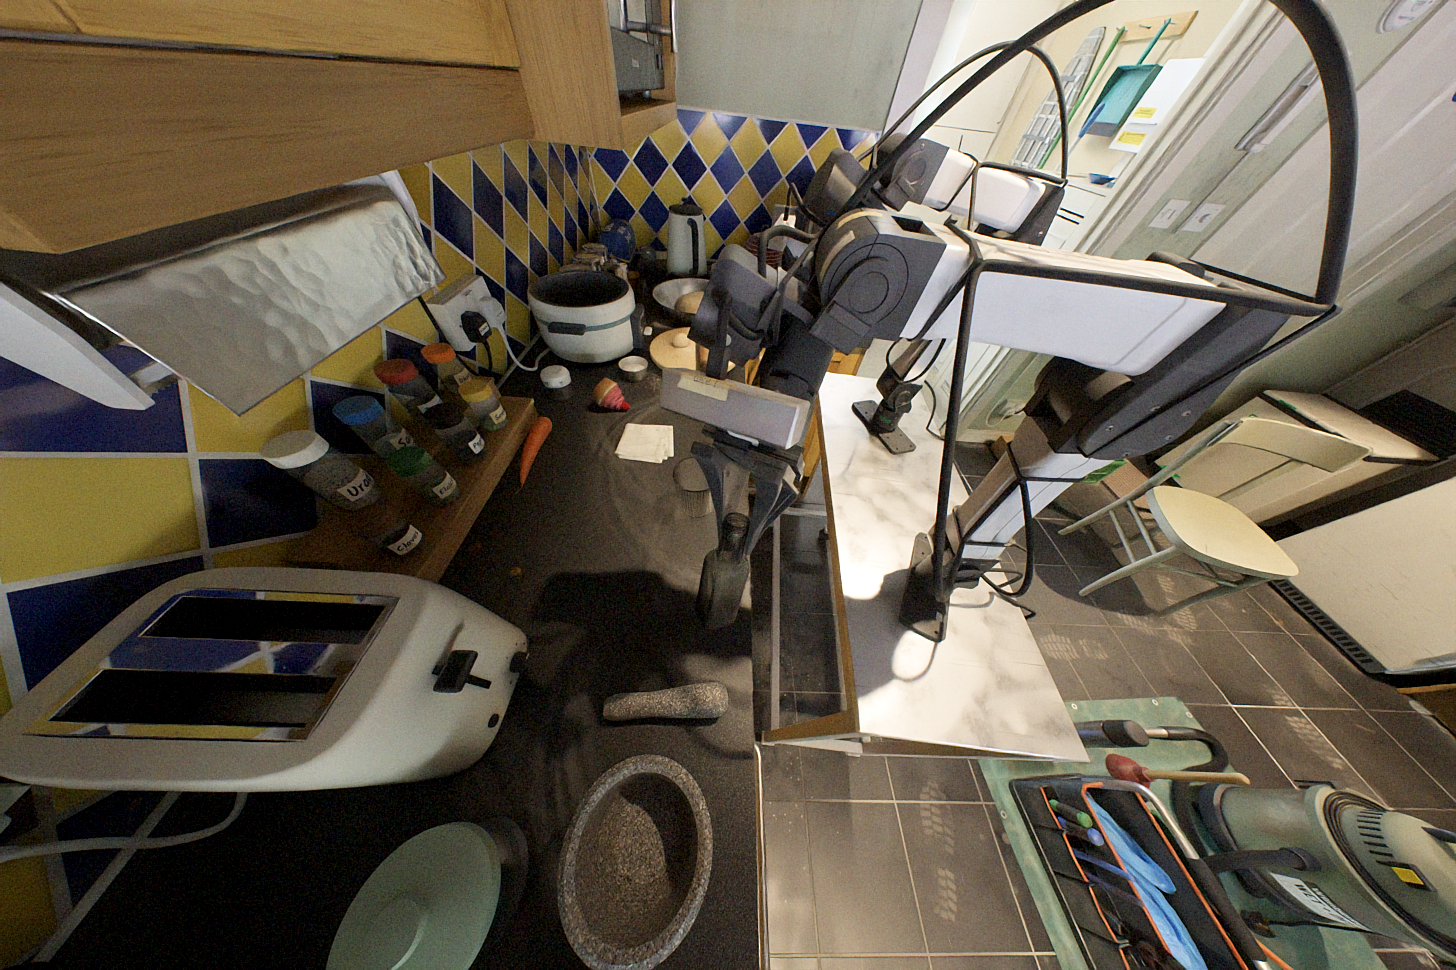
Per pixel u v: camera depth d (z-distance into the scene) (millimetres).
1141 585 1650
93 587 285
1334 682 1421
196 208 136
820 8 962
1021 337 229
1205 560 1233
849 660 494
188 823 325
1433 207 1344
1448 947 741
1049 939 912
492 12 285
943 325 225
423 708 277
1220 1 1319
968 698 468
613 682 428
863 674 477
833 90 1081
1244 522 1339
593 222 1286
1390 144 1216
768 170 1227
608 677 431
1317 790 912
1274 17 970
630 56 435
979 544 416
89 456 280
